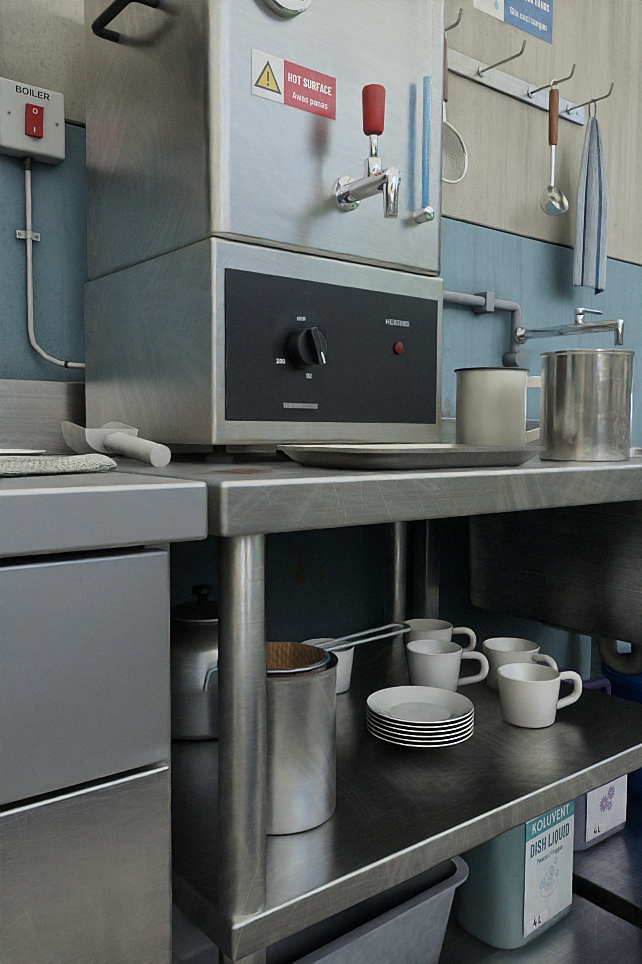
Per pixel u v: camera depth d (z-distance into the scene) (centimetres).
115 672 52.1
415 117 95.6
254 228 82.4
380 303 93.9
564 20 177.8
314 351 84.8
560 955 106.2
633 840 136.2
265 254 83.9
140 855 54.0
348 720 103.5
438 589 151.2
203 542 127.8
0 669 47.5
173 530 52.8
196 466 76.8
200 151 80.9
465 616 168.2
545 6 173.2
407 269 96.6
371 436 94.6
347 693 114.2
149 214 90.2
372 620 151.6
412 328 97.4
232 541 59.8
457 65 156.4
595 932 111.1
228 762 61.0
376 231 92.7
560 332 160.0
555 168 178.7
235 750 60.8
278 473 65.1
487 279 166.6
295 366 86.8
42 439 107.1
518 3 167.7
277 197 83.9
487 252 166.1
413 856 72.2
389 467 71.5
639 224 201.1
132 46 92.0
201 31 79.9
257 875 61.9
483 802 80.8
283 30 83.2
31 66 107.2
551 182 166.9
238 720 60.6
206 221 80.7
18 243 107.4
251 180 81.8
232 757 60.9
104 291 100.6
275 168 83.6
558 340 182.9
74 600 50.1
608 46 188.7
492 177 165.8
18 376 108.4
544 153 176.0
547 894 110.2
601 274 177.5
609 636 123.5
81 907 51.5
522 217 172.5
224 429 81.9
